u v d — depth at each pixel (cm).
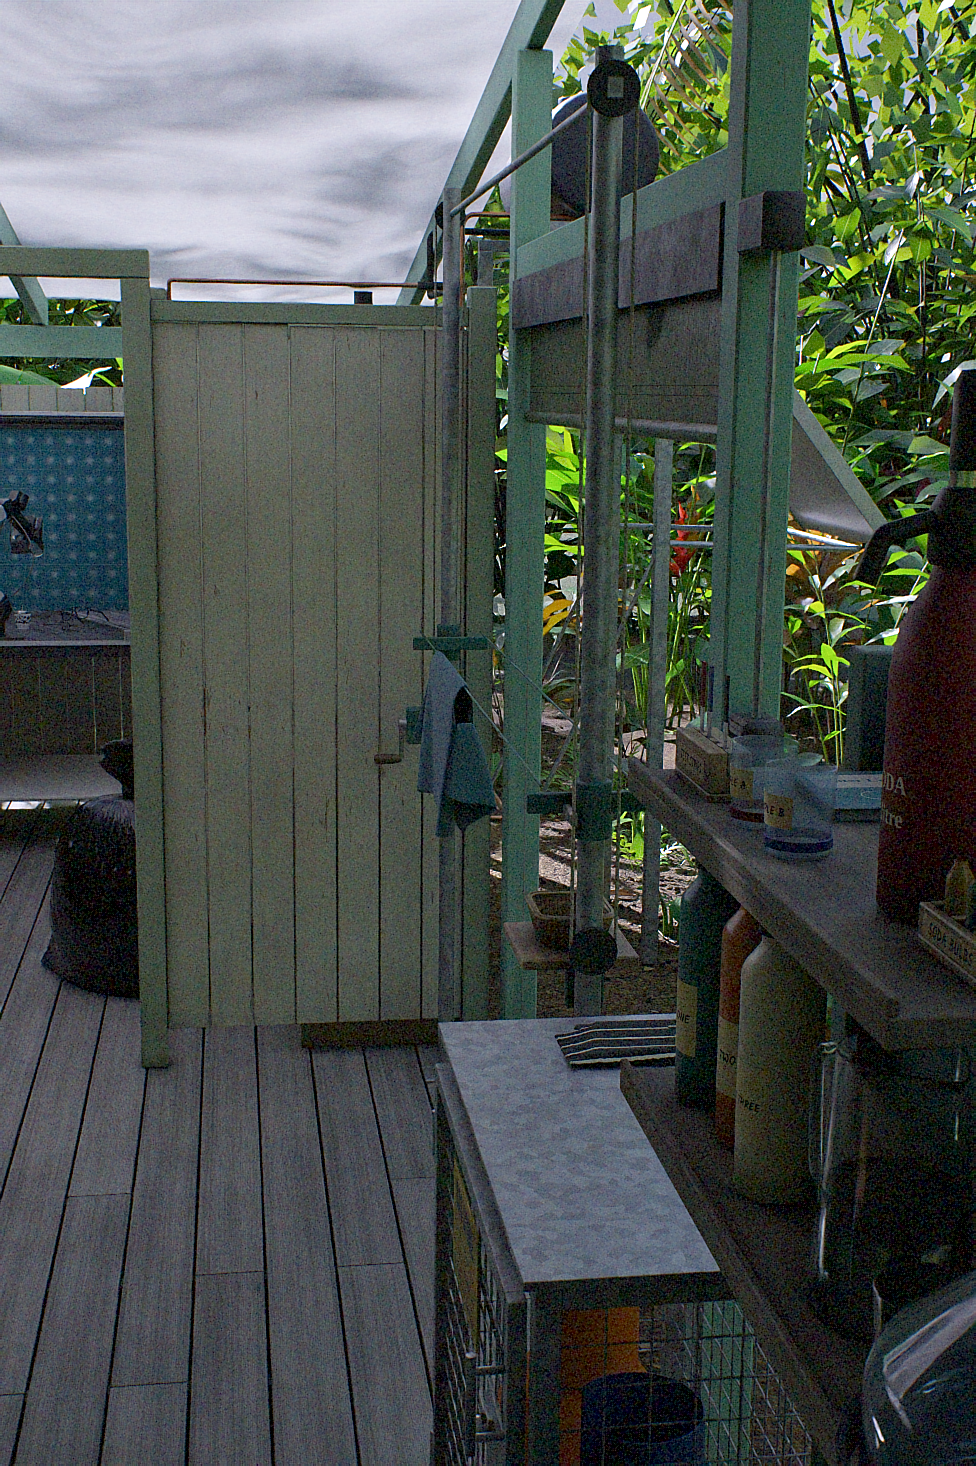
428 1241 386.1
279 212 619.1
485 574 469.4
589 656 270.3
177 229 638.8
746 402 255.0
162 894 473.0
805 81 247.7
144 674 461.4
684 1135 165.0
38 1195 405.9
